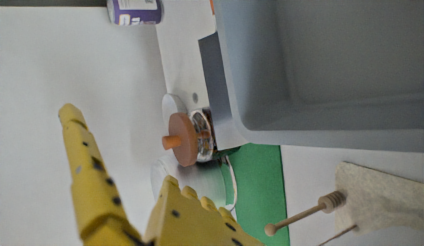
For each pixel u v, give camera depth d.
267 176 0.449
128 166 0.780
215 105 0.398
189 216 0.151
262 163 0.454
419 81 0.239
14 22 0.645
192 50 0.595
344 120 0.248
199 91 0.605
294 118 0.323
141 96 0.790
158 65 0.810
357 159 0.309
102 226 0.108
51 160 0.690
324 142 0.237
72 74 0.706
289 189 0.416
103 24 0.736
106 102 0.746
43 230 0.687
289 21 0.348
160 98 0.816
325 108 0.323
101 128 0.743
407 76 0.246
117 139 0.763
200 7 0.532
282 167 0.419
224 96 0.403
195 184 0.507
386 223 0.244
